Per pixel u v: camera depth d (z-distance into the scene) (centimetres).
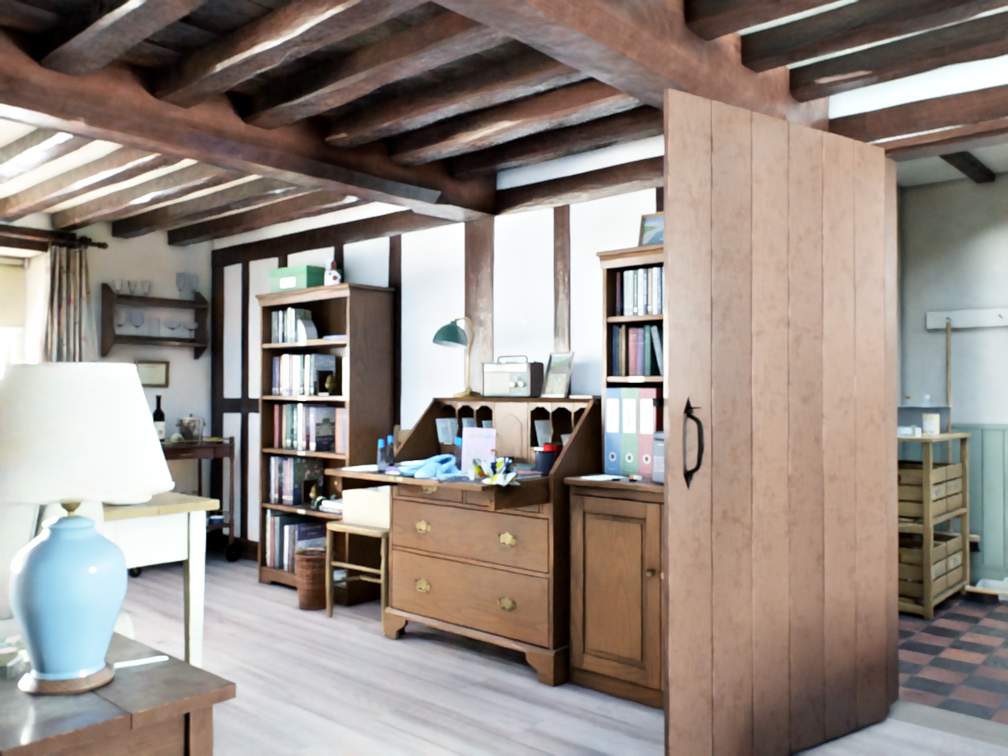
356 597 432.5
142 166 364.8
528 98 303.3
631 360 328.5
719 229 238.1
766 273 249.4
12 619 173.0
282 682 317.6
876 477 279.9
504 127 311.5
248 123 305.2
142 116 277.2
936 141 278.4
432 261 435.4
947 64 248.1
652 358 324.5
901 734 271.0
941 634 382.6
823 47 237.1
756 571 245.6
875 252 280.8
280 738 266.6
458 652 354.0
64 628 128.7
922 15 217.0
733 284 241.2
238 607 427.0
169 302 541.8
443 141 333.0
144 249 546.7
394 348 453.6
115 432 129.0
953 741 265.9
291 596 449.8
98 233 525.2
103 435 127.5
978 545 484.6
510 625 328.5
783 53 241.3
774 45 242.1
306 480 473.2
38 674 130.8
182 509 226.5
